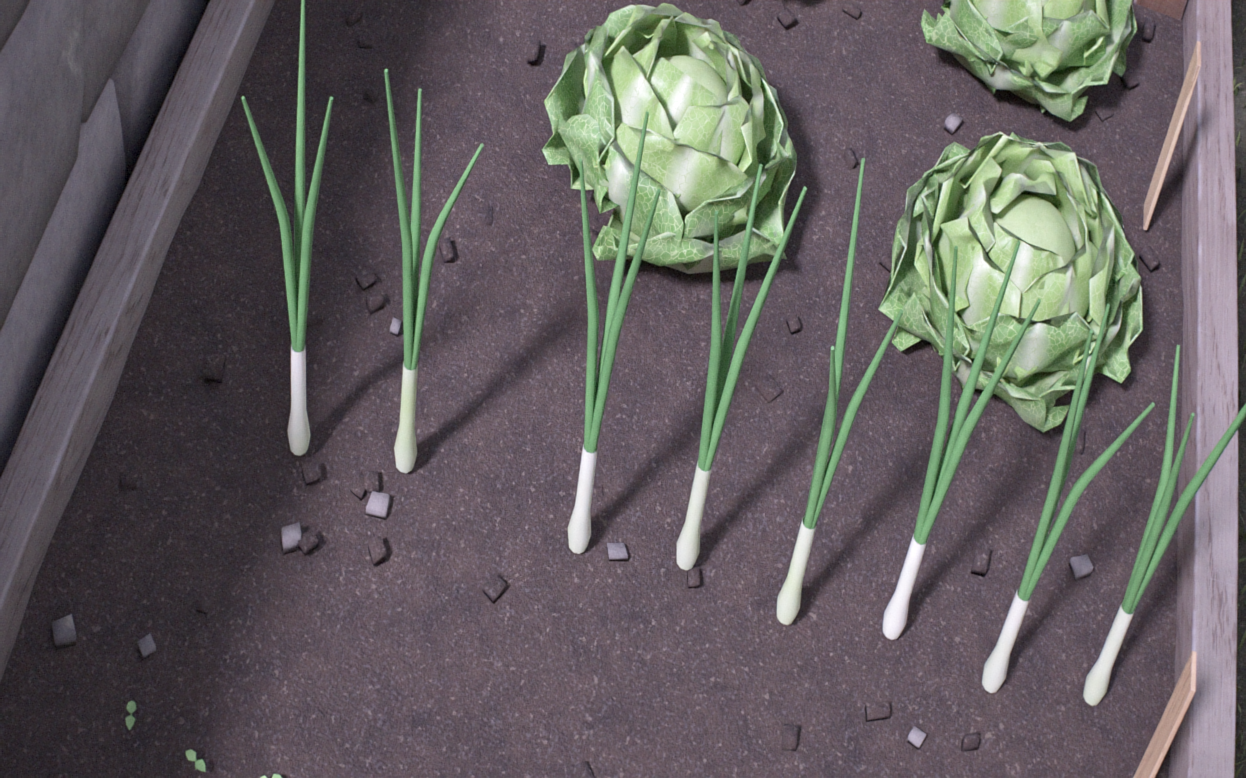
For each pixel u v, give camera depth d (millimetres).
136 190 1267
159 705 1110
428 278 1119
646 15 1328
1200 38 1502
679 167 1277
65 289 1237
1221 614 1196
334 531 1197
